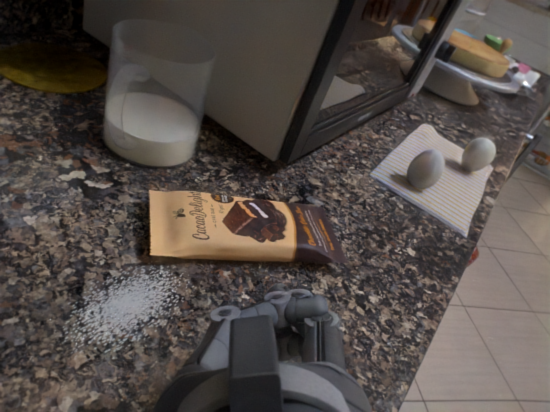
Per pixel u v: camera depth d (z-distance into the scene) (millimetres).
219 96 476
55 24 575
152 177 409
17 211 328
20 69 475
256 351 120
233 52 442
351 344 332
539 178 3289
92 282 301
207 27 449
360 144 612
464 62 853
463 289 1921
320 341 182
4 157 367
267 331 129
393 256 435
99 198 366
